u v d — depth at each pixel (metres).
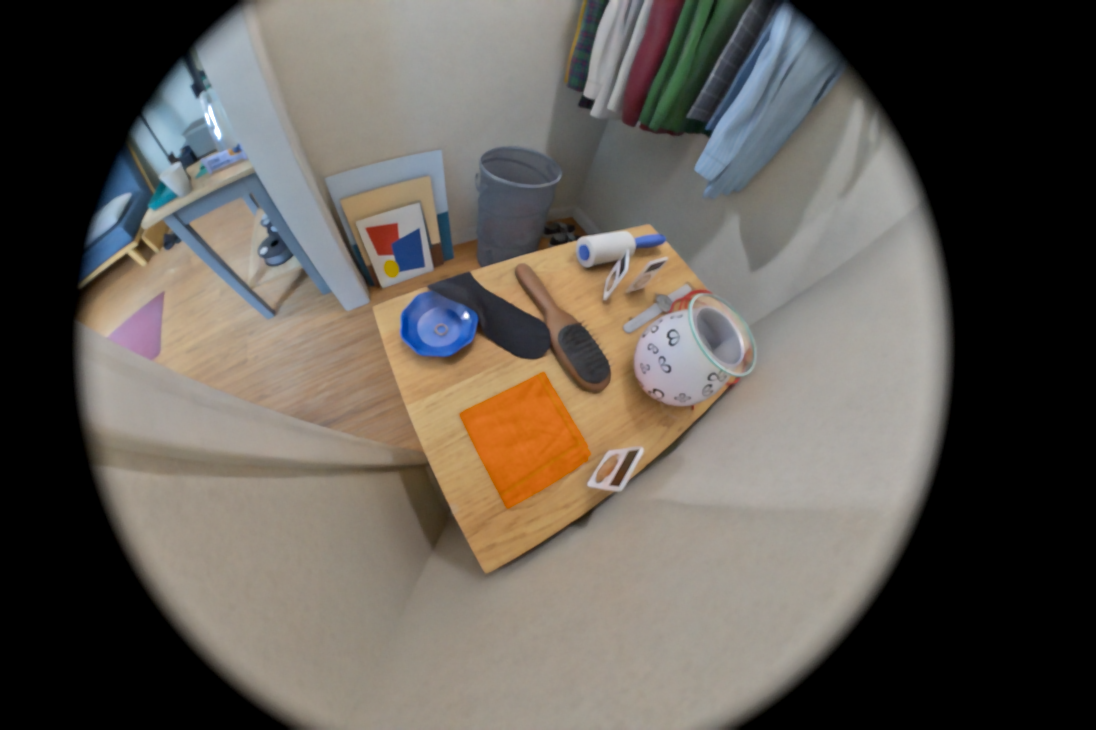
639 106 0.594
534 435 0.305
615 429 0.326
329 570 0.176
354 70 0.547
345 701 0.089
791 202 0.639
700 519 0.165
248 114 0.381
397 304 0.360
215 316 1.064
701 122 0.645
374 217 0.991
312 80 0.506
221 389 0.921
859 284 0.307
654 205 1.184
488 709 0.081
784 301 0.799
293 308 1.166
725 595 0.089
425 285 1.334
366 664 0.133
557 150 1.222
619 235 0.423
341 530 0.232
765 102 0.336
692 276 0.490
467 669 0.118
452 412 0.308
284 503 0.170
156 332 0.932
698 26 0.324
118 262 1.054
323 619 0.131
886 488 0.062
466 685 0.103
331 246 0.867
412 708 0.088
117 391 0.058
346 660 0.120
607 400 0.342
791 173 0.594
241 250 1.277
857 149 0.372
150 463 0.071
